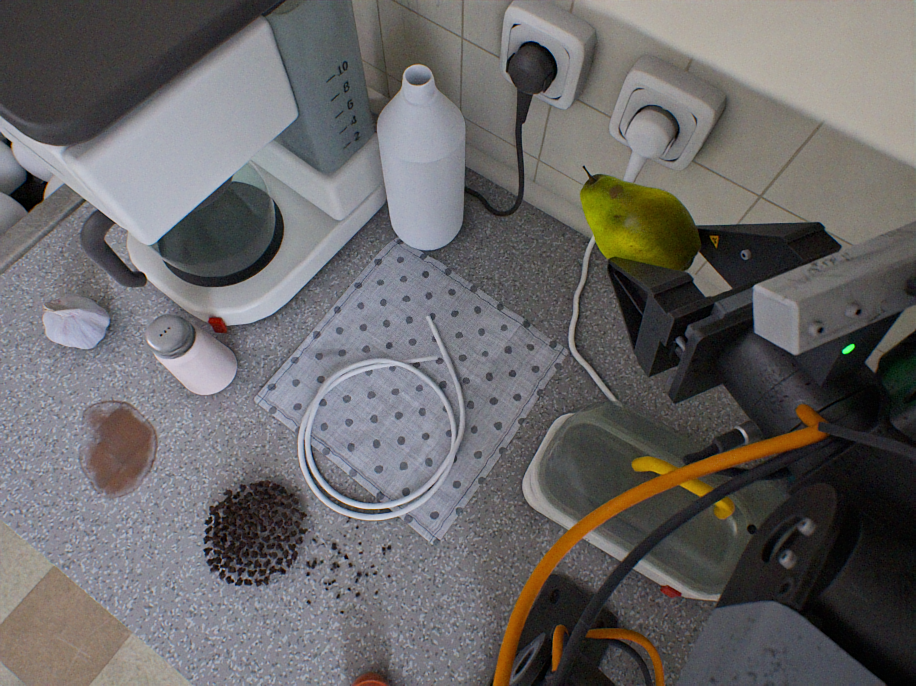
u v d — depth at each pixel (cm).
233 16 38.3
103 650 132.2
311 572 55.8
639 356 37.0
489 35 56.8
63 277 66.4
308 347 64.1
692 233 39.1
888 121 8.0
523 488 57.6
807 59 7.9
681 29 8.6
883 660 20.7
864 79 7.7
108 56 36.1
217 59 40.5
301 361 63.5
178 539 56.5
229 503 56.1
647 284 33.1
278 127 49.1
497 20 54.8
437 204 60.0
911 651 20.4
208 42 37.8
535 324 66.2
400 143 53.0
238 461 59.4
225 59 40.9
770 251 34.9
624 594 56.0
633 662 53.9
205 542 55.5
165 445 59.8
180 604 54.5
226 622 54.0
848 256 25.4
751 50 8.3
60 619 134.2
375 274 67.8
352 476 59.1
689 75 47.5
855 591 20.9
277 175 65.3
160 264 62.5
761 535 25.9
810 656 19.6
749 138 49.1
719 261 40.1
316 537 57.0
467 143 72.6
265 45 42.9
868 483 25.7
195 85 40.1
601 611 54.5
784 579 21.5
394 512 57.4
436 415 61.8
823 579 21.6
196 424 60.7
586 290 68.0
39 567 138.0
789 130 46.5
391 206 63.2
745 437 31.7
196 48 37.4
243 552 56.3
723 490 28.1
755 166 50.9
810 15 7.5
